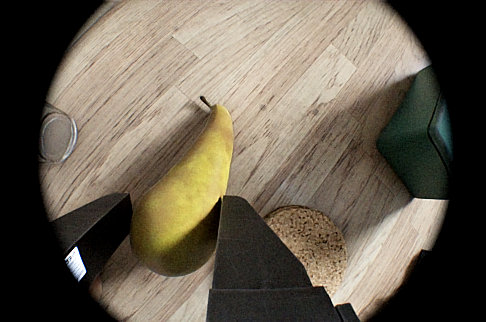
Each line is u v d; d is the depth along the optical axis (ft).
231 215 0.317
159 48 0.548
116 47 0.528
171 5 0.573
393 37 0.712
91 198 0.469
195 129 0.535
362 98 0.635
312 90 0.607
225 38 0.584
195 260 0.329
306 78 0.609
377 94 0.649
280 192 0.549
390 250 0.583
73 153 0.474
